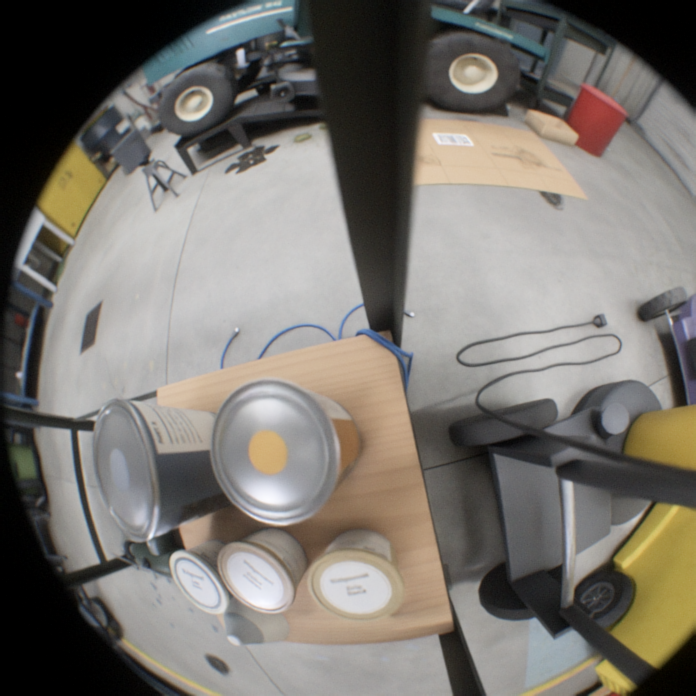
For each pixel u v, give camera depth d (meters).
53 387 0.508
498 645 0.397
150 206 0.703
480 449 0.517
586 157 0.788
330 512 0.332
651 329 0.586
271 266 0.600
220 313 0.574
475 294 0.587
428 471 0.508
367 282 0.255
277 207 0.646
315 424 0.215
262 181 0.679
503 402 0.537
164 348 0.555
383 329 0.397
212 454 0.204
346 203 0.147
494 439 0.346
